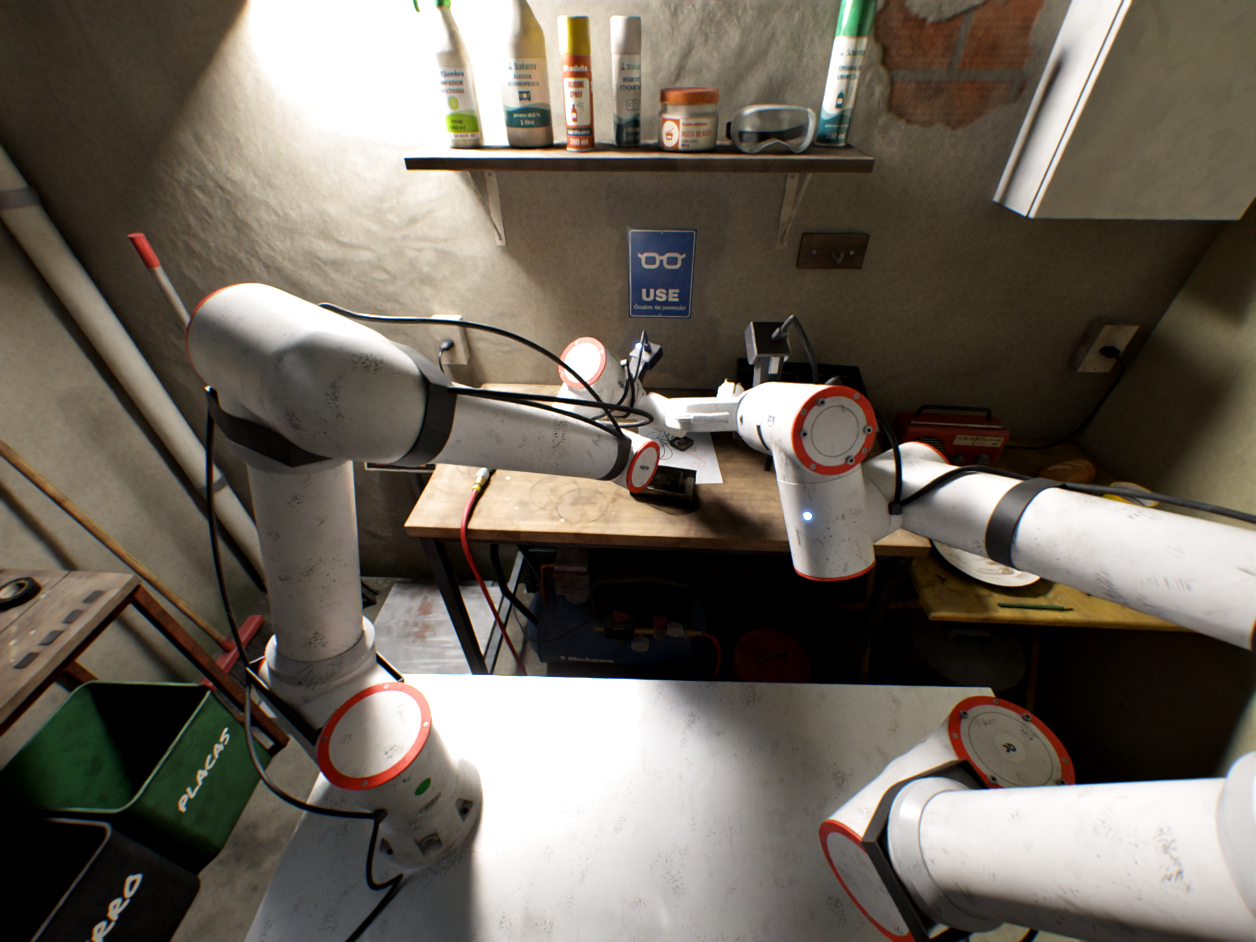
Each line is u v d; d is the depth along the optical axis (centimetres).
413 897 62.7
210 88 101.5
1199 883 26.7
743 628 180.3
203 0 93.1
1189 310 112.9
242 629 164.8
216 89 101.5
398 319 48.0
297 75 99.3
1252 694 98.6
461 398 45.5
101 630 99.2
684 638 145.0
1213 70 80.0
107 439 137.7
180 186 113.2
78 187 114.6
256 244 120.3
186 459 153.3
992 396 134.4
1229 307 105.0
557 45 94.2
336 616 58.3
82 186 114.4
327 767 54.0
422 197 111.8
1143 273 113.3
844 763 74.2
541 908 61.9
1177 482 114.2
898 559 99.1
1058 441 133.0
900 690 82.5
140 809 109.4
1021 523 43.0
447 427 43.8
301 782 143.3
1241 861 24.4
